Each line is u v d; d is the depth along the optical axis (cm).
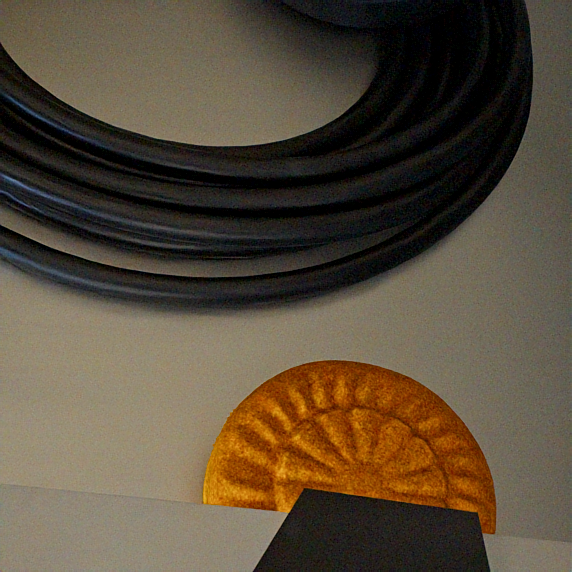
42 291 19.7
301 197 19.8
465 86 21.2
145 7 22.1
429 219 20.6
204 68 21.8
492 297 20.8
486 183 21.1
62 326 19.5
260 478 17.6
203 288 19.5
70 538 5.8
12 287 19.6
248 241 19.5
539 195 21.8
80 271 19.4
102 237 19.8
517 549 6.2
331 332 20.1
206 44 22.0
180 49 21.9
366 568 5.1
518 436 19.9
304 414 18.0
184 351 19.6
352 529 5.8
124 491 18.6
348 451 17.8
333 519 6.0
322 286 20.0
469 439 18.5
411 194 20.3
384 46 22.1
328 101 21.9
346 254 20.7
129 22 21.9
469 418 19.9
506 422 20.0
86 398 19.1
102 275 19.4
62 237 20.1
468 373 20.2
